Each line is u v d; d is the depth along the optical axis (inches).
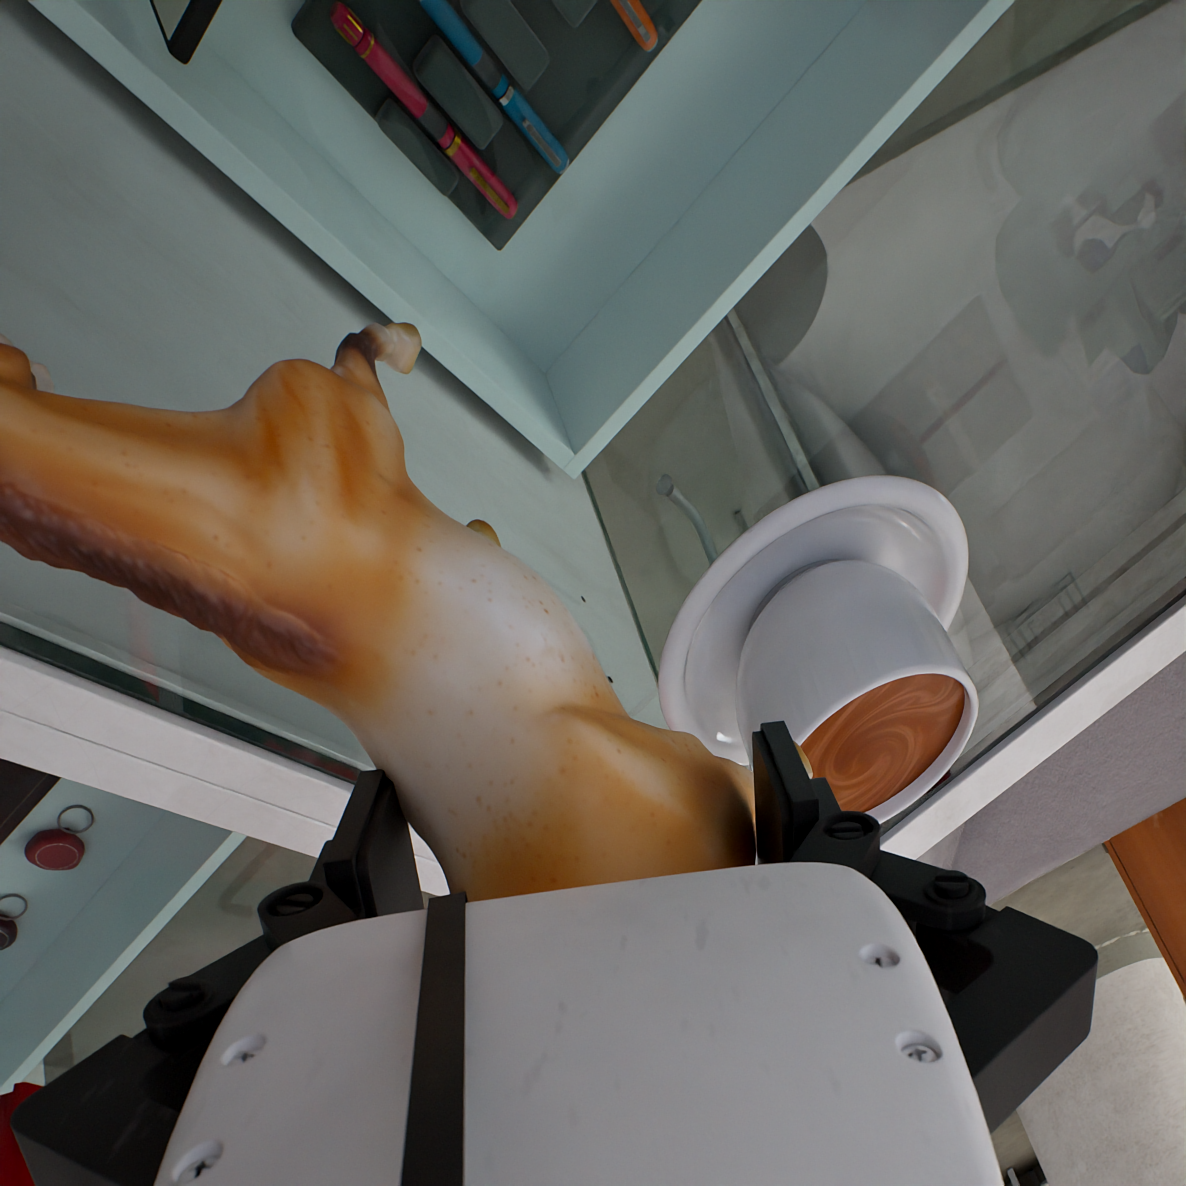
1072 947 6.58
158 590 7.04
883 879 7.22
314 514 7.46
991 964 6.48
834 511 15.43
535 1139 4.23
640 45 25.52
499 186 26.62
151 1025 6.29
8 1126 18.42
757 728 16.14
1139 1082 170.03
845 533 16.66
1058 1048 6.36
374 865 7.44
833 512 16.12
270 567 7.31
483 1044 4.81
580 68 25.79
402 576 7.73
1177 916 118.91
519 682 7.78
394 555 7.75
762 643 16.06
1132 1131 168.40
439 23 23.56
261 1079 4.84
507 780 7.68
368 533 7.69
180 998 6.33
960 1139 4.36
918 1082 4.61
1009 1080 5.97
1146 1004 175.09
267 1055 5.00
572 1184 4.01
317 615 7.47
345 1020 5.14
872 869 7.26
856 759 16.90
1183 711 55.04
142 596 7.08
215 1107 4.75
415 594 7.73
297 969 5.68
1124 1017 173.99
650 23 25.22
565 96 26.13
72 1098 5.89
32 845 37.57
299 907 6.99
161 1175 4.50
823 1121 4.33
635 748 8.03
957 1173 4.19
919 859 50.03
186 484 7.11
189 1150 4.54
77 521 6.69
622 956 5.41
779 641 15.79
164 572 6.96
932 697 16.40
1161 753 55.58
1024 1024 5.98
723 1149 4.16
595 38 25.43
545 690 7.87
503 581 8.10
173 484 7.05
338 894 7.23
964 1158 4.27
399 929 5.97
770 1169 4.08
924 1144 4.29
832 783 17.18
